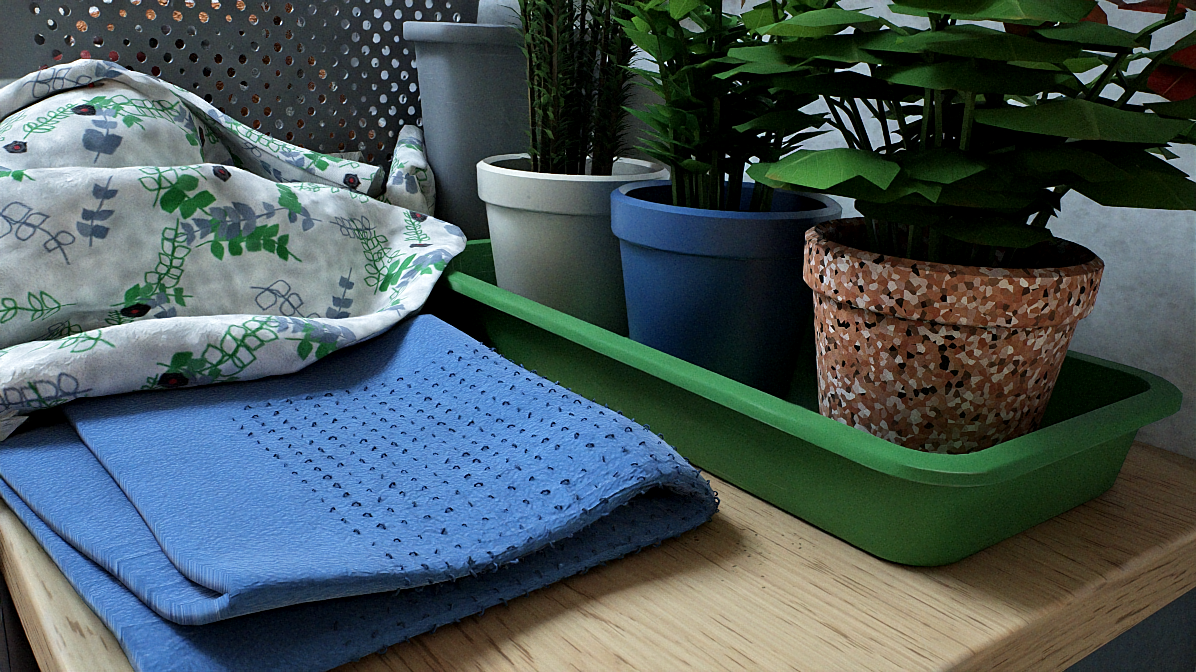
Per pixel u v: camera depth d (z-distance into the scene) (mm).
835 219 365
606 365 387
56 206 393
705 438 350
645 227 386
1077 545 317
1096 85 284
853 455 284
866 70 491
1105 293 414
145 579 237
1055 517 336
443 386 363
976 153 292
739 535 313
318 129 633
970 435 315
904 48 280
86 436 309
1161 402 329
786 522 323
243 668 224
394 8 639
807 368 466
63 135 430
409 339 399
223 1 575
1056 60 236
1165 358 399
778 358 405
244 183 440
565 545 287
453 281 452
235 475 288
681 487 302
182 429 318
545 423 324
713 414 343
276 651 231
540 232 464
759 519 325
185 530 253
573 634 257
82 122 436
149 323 338
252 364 348
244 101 600
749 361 398
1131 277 405
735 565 295
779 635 261
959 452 318
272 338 352
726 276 382
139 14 550
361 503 278
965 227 297
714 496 310
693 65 368
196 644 227
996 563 303
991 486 291
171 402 338
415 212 508
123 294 405
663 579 286
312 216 453
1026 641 273
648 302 402
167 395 344
